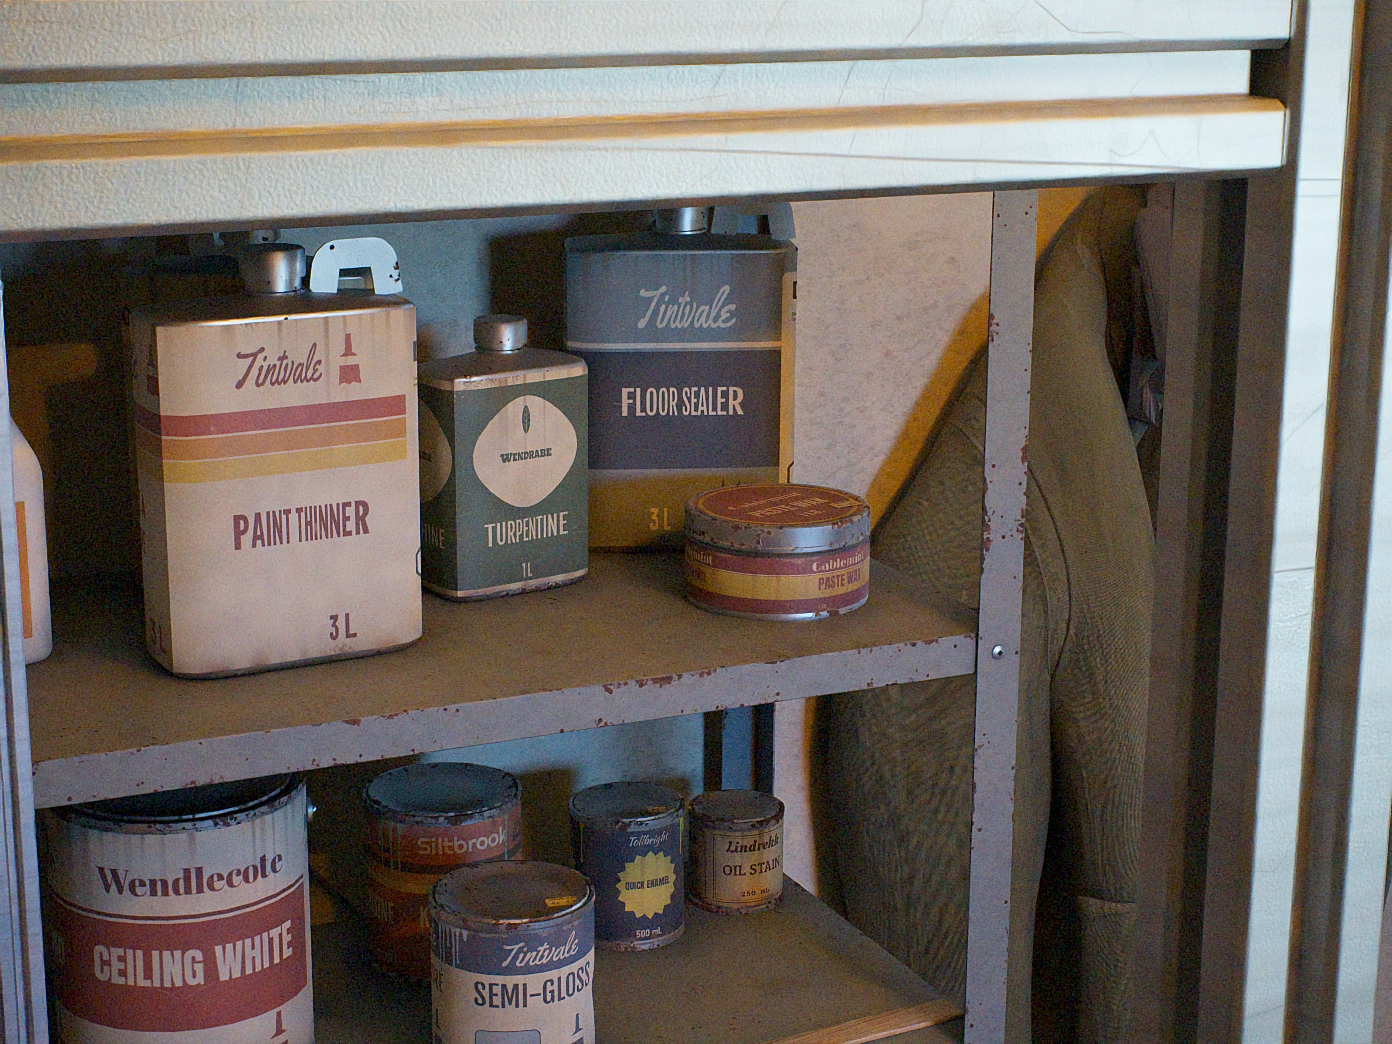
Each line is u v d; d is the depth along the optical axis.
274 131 0.209
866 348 2.020
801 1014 1.752
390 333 1.536
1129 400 2.002
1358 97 0.255
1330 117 0.249
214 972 1.593
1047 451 1.970
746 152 0.223
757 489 1.746
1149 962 0.285
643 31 0.216
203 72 0.202
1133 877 1.986
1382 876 0.275
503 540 1.697
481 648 1.598
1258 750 0.264
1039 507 1.968
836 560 1.664
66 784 1.399
